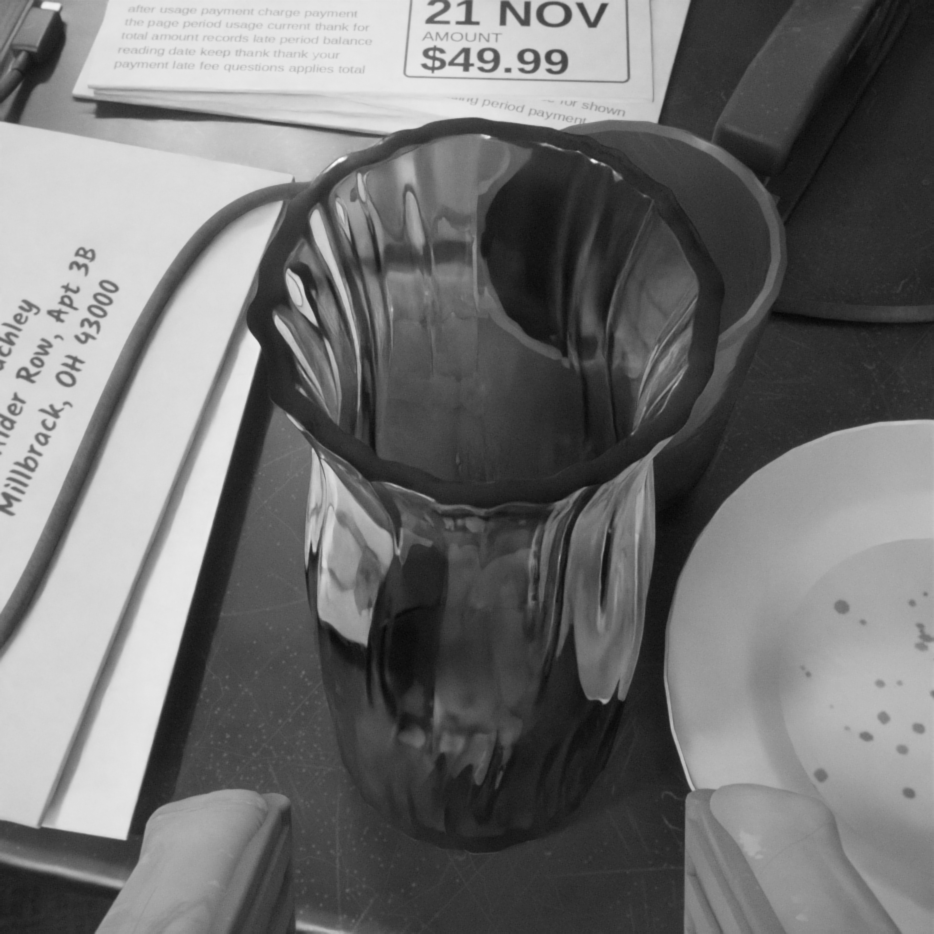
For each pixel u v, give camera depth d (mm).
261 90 460
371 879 329
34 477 369
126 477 368
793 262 426
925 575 364
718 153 326
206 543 364
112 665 346
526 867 330
